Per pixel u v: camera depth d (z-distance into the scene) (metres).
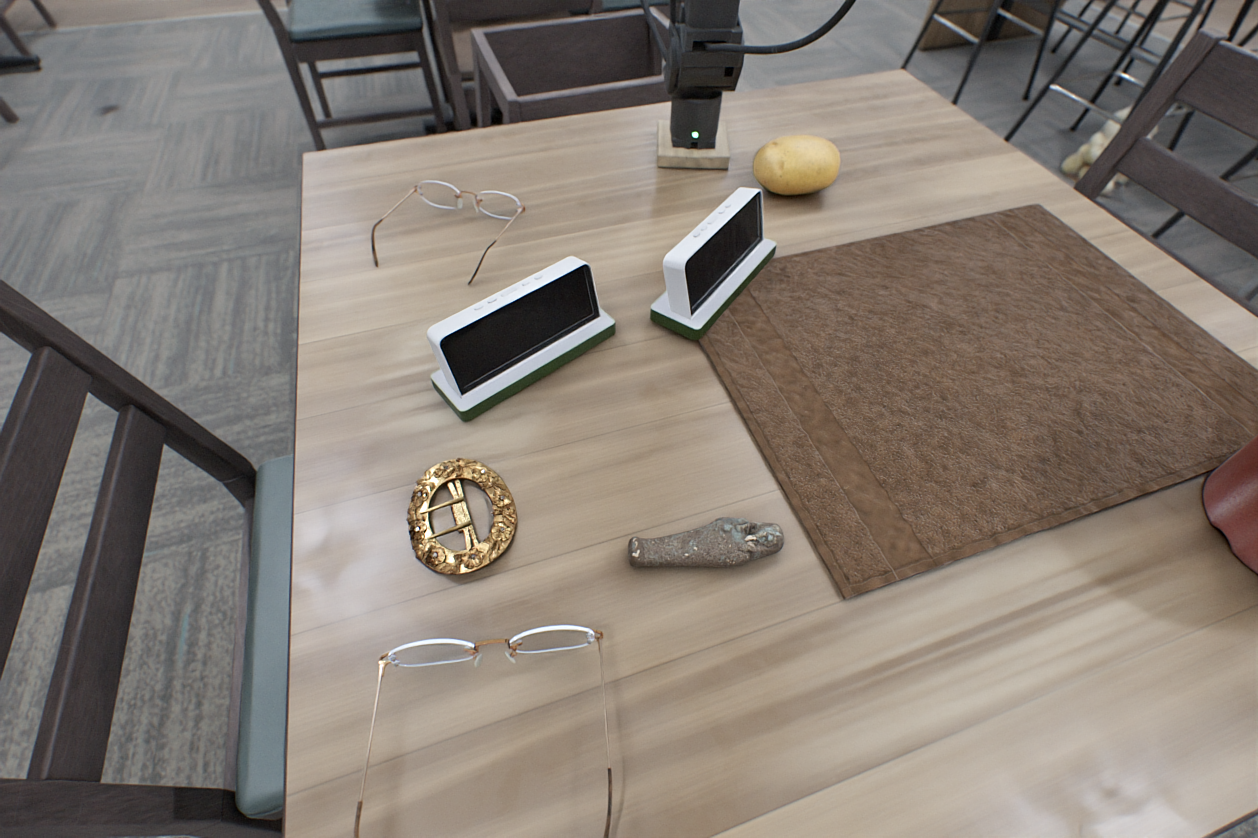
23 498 0.472
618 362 0.523
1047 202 0.693
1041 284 0.593
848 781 0.328
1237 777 0.332
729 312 0.560
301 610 0.383
